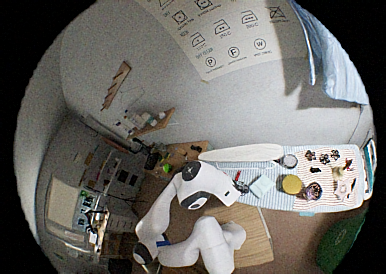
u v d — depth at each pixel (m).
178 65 0.450
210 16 0.218
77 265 0.876
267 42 0.242
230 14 0.193
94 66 0.480
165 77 0.531
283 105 0.455
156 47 0.375
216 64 0.402
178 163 1.064
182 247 0.357
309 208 0.315
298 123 0.501
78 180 1.623
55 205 1.074
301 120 0.473
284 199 0.409
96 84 0.655
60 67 0.390
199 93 0.579
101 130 1.656
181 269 0.923
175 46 0.363
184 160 1.035
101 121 1.360
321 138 0.489
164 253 0.374
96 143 1.983
